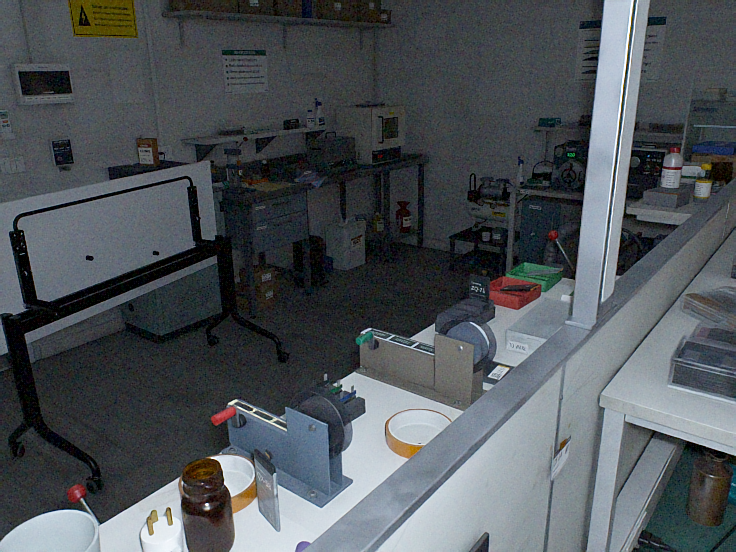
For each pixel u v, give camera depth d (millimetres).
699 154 2444
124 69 3785
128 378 3459
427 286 4821
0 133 3292
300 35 4882
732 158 2380
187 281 3893
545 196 4598
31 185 3481
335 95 5337
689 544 1184
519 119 4967
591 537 1015
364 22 5019
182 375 3483
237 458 721
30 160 3451
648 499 1190
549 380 736
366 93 5664
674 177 2132
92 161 3735
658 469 1260
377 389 908
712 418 857
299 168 4425
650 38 4233
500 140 5117
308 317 4261
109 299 2960
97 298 2735
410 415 814
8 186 3386
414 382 908
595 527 1005
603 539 1002
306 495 678
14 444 2707
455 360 850
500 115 5058
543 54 4712
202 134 4327
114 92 3762
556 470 812
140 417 3068
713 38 4012
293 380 3407
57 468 2685
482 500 638
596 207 800
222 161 4510
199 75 4216
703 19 4018
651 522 1242
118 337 3992
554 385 755
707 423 845
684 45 4123
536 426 730
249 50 4508
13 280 2504
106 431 2954
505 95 4986
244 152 4658
